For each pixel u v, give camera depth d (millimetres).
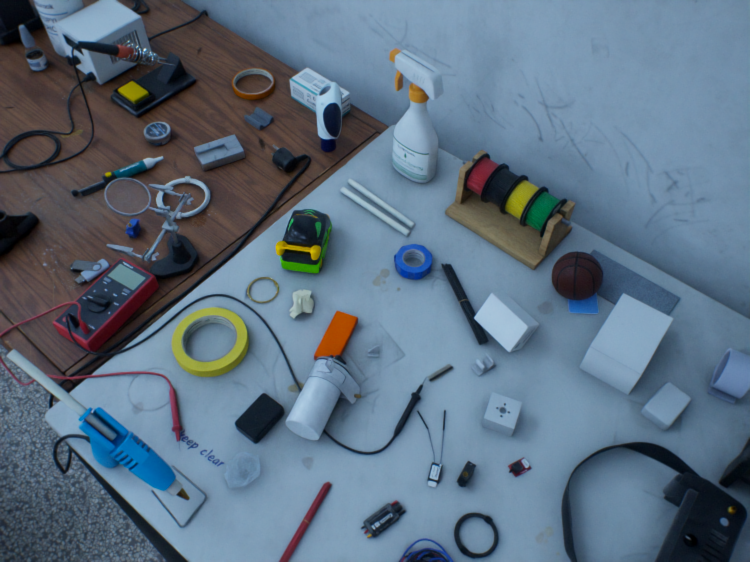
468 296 1099
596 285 1045
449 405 990
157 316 1112
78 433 965
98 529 1630
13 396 1826
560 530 891
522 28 1103
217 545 879
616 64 1030
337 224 1184
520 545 880
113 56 1426
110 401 993
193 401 993
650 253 1212
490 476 931
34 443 1751
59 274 1158
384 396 998
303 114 1388
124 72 1460
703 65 943
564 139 1184
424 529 890
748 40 885
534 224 1099
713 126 987
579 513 903
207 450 951
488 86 1227
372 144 1296
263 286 1109
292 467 937
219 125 1369
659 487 924
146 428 969
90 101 1407
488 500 912
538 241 1148
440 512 903
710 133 997
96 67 1396
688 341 1053
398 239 1165
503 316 1018
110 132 1355
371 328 1064
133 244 1196
